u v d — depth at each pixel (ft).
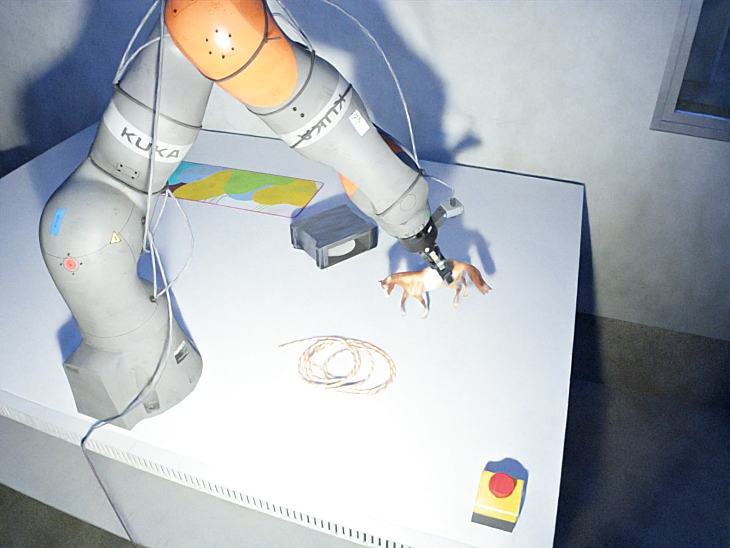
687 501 6.240
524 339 4.109
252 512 5.362
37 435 6.008
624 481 6.486
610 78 5.466
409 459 3.299
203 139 6.923
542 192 5.865
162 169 2.755
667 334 6.946
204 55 2.241
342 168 2.936
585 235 6.535
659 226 6.184
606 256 6.603
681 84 5.333
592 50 5.370
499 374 3.836
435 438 3.419
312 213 5.501
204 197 5.744
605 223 6.371
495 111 6.030
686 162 5.691
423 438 3.419
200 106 2.692
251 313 4.329
